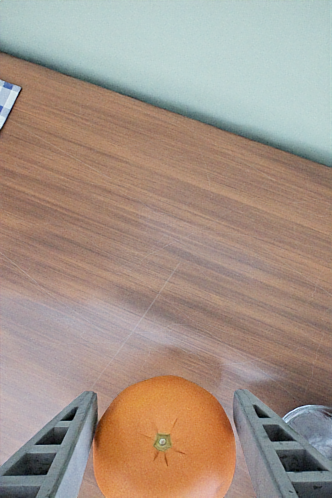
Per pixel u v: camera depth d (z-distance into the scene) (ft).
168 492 0.370
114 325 0.900
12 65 1.085
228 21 0.739
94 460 0.416
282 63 0.786
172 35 0.835
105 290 0.921
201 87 0.970
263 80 0.856
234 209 0.962
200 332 0.891
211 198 0.971
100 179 0.992
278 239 0.940
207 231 0.950
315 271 0.918
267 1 0.665
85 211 0.971
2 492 0.295
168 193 0.977
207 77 0.923
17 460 0.326
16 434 0.848
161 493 0.370
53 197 0.983
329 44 0.697
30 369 0.881
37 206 0.978
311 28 0.681
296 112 0.915
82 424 0.389
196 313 0.901
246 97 0.936
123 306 0.910
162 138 1.016
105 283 0.925
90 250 0.946
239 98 0.951
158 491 0.370
